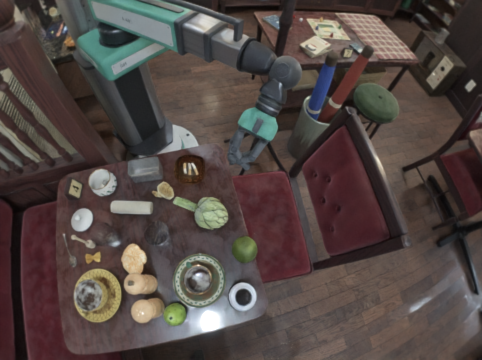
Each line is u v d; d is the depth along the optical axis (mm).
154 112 1286
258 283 628
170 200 717
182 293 588
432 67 2140
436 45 1814
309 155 943
